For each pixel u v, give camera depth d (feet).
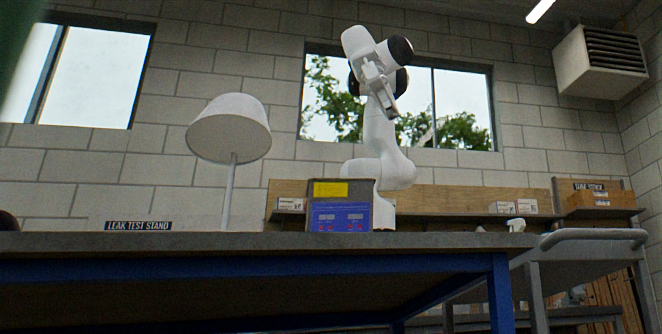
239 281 4.964
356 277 5.330
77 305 5.067
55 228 11.298
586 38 16.196
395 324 7.012
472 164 15.659
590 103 18.457
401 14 17.268
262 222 12.836
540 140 16.954
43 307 4.992
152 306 5.435
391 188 6.804
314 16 16.037
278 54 15.031
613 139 18.083
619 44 16.564
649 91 17.390
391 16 17.085
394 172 6.780
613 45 16.490
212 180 12.864
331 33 15.985
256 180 13.236
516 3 17.902
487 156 15.973
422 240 4.681
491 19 18.406
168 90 13.474
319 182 5.254
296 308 6.319
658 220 16.208
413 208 14.301
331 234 4.425
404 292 6.212
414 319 10.932
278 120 14.145
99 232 3.845
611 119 18.471
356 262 4.573
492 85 17.539
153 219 11.947
